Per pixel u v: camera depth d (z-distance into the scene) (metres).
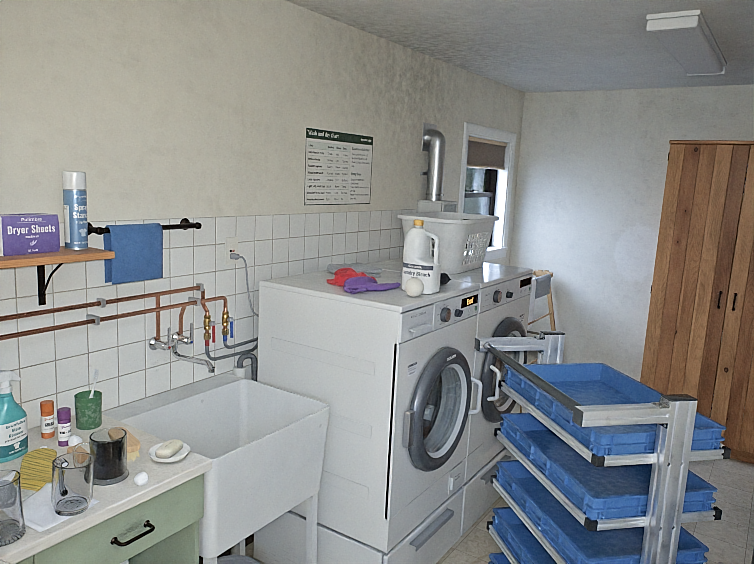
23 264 1.685
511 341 2.221
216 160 2.450
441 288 2.627
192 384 2.476
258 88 2.587
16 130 1.817
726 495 3.636
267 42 2.595
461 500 2.944
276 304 2.555
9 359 1.887
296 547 2.648
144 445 1.882
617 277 4.805
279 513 2.176
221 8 2.374
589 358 4.994
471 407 2.897
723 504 3.531
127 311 2.205
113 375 2.193
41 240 1.793
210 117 2.397
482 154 4.605
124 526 1.612
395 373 2.267
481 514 3.197
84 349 2.087
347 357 2.380
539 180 5.053
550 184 5.008
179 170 2.309
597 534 1.960
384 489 2.355
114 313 2.163
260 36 2.558
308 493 2.304
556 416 1.880
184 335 2.433
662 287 4.192
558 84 4.543
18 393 1.924
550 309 5.036
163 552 1.947
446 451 2.624
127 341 2.221
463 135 4.223
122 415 2.145
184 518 1.781
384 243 3.568
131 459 1.791
